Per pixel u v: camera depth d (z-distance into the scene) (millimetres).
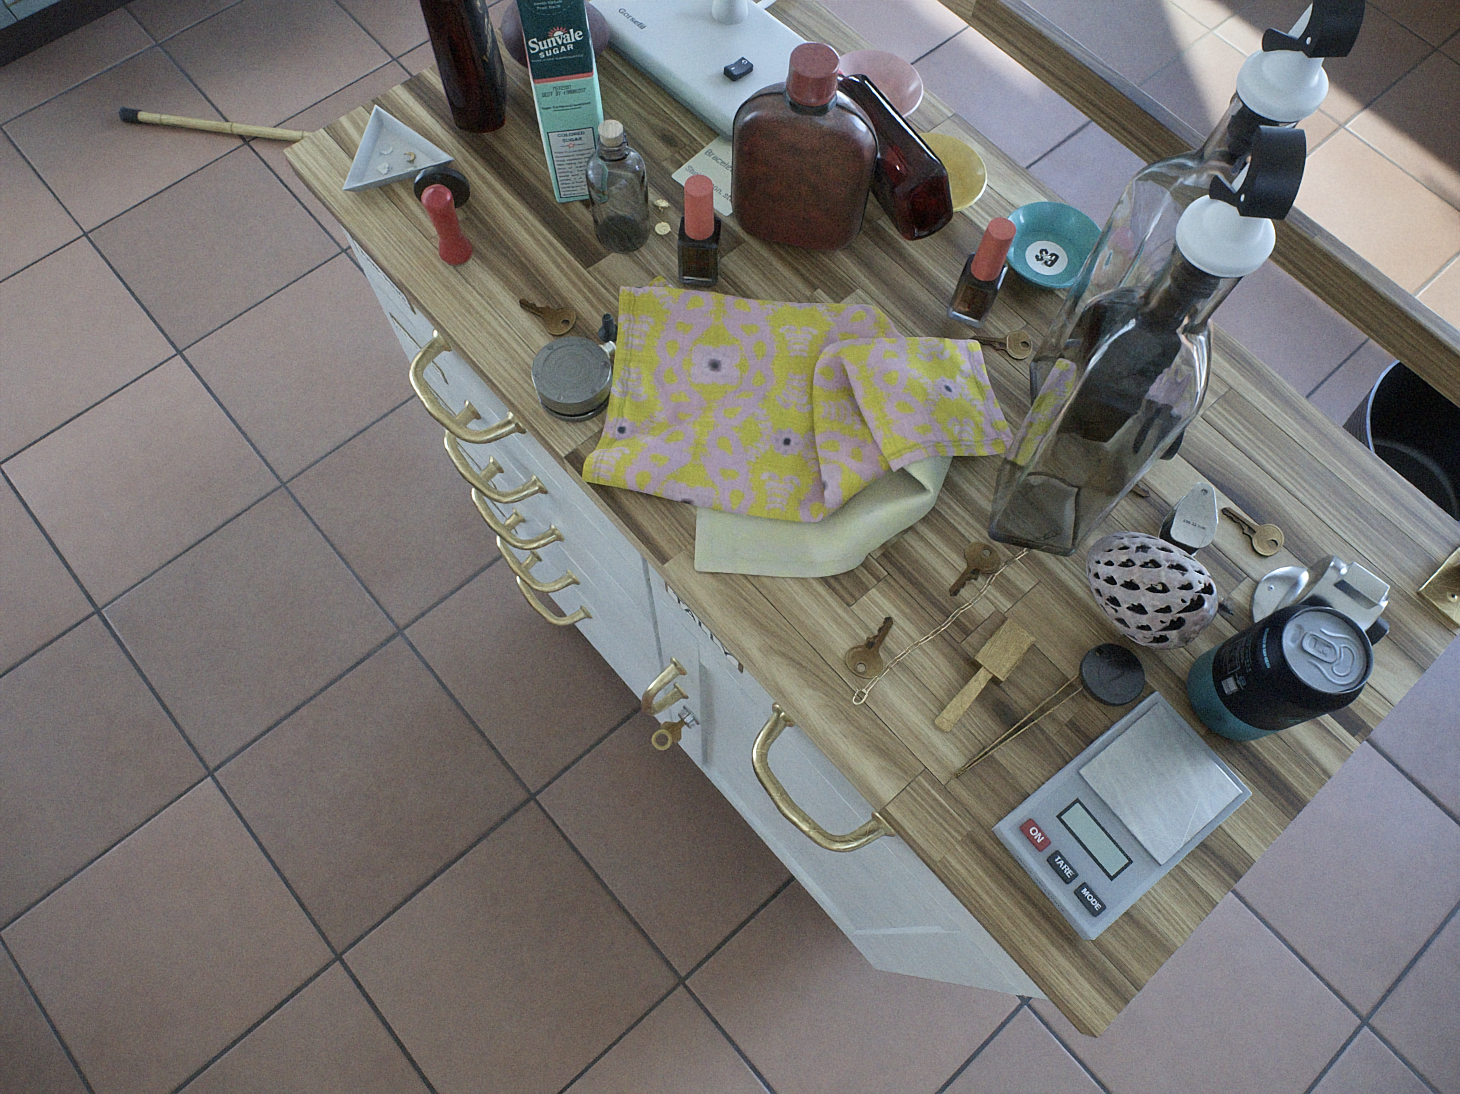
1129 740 569
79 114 1883
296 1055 1308
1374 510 652
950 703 586
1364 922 1413
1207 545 614
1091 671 594
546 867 1407
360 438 1647
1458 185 1923
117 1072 1294
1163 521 642
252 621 1526
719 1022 1341
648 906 1392
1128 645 612
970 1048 1338
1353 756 1501
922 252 717
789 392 653
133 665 1496
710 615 611
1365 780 1488
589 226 716
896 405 638
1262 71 416
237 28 1976
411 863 1403
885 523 616
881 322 678
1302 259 582
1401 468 1682
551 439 652
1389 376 1534
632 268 704
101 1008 1321
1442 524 650
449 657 1515
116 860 1391
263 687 1489
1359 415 1498
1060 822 554
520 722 1482
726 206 726
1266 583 625
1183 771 563
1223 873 564
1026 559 631
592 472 629
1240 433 670
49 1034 1308
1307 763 589
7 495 1590
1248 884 1427
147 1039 1310
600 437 654
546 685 1504
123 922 1362
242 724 1467
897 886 809
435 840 1415
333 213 735
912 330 692
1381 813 1471
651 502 638
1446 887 1434
